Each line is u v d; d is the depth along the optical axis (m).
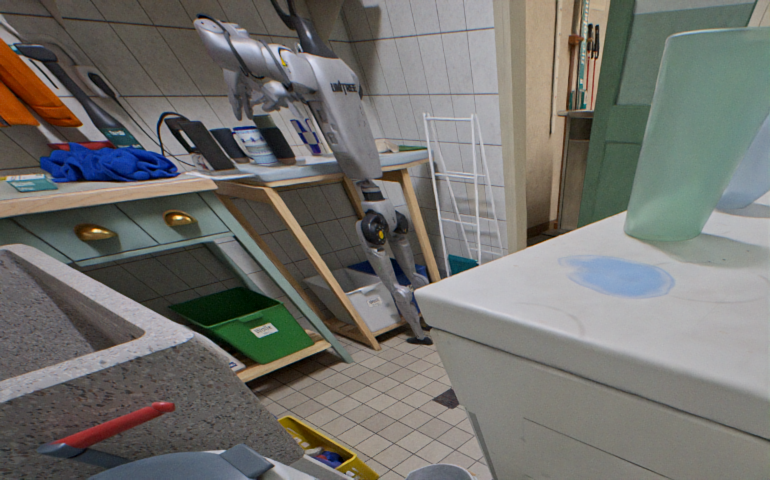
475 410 0.273
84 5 0.822
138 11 0.878
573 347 0.138
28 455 0.339
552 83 2.231
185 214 0.904
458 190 1.504
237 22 1.002
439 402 1.448
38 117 0.871
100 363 0.335
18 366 0.683
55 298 0.662
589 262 0.189
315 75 0.819
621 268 0.182
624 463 0.208
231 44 0.726
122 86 0.931
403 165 1.231
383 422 1.365
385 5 1.058
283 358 1.426
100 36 0.862
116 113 0.951
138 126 0.992
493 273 0.181
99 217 0.805
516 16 0.943
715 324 0.139
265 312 1.247
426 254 1.588
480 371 0.204
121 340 0.581
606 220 0.256
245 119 1.141
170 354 0.370
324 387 1.531
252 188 1.032
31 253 0.566
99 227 0.811
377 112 1.384
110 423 0.352
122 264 1.148
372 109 1.383
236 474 0.350
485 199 1.472
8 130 0.853
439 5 0.990
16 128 0.859
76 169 0.819
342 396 1.484
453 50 1.067
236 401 0.468
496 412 0.251
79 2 0.816
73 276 0.492
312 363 1.670
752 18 0.733
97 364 0.333
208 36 0.710
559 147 2.651
